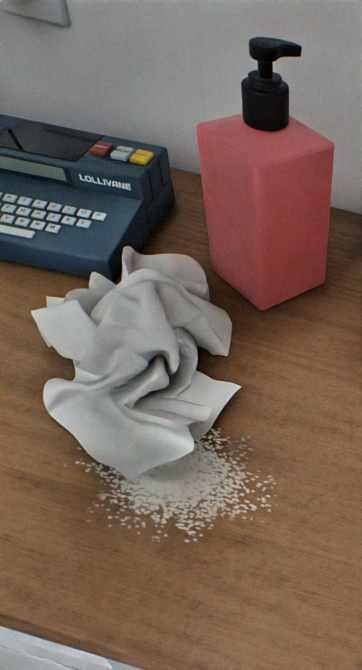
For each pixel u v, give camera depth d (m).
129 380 0.400
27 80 0.579
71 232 0.464
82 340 0.381
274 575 0.329
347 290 0.512
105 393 0.398
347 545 0.348
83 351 0.386
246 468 0.375
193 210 0.563
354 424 0.411
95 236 0.464
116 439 0.373
